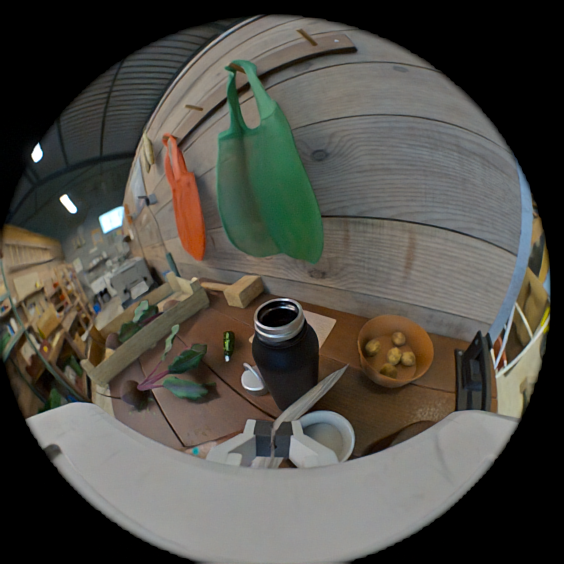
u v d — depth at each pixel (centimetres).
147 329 39.3
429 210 17.8
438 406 13.7
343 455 12.7
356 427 17.7
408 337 26.7
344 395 23.1
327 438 17.3
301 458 5.2
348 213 28.7
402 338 25.8
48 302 102.2
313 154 25.3
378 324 30.3
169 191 64.7
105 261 370.1
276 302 16.9
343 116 16.8
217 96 21.8
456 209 13.6
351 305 40.0
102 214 316.7
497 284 10.7
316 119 19.8
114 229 371.5
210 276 79.9
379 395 20.9
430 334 26.5
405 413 16.2
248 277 56.5
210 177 44.8
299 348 14.4
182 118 33.5
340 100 14.4
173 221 77.0
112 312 290.2
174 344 41.8
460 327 21.0
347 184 25.4
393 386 20.2
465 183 9.5
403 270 27.0
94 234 310.2
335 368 28.2
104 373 27.2
